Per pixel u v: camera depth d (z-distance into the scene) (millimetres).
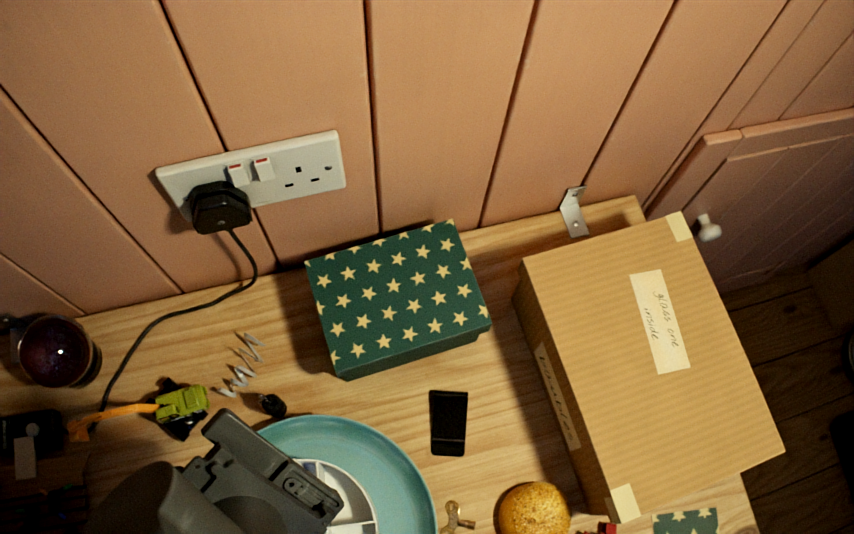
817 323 1572
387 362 654
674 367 605
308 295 737
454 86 510
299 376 701
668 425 584
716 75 594
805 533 1366
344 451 667
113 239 584
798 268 1630
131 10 350
